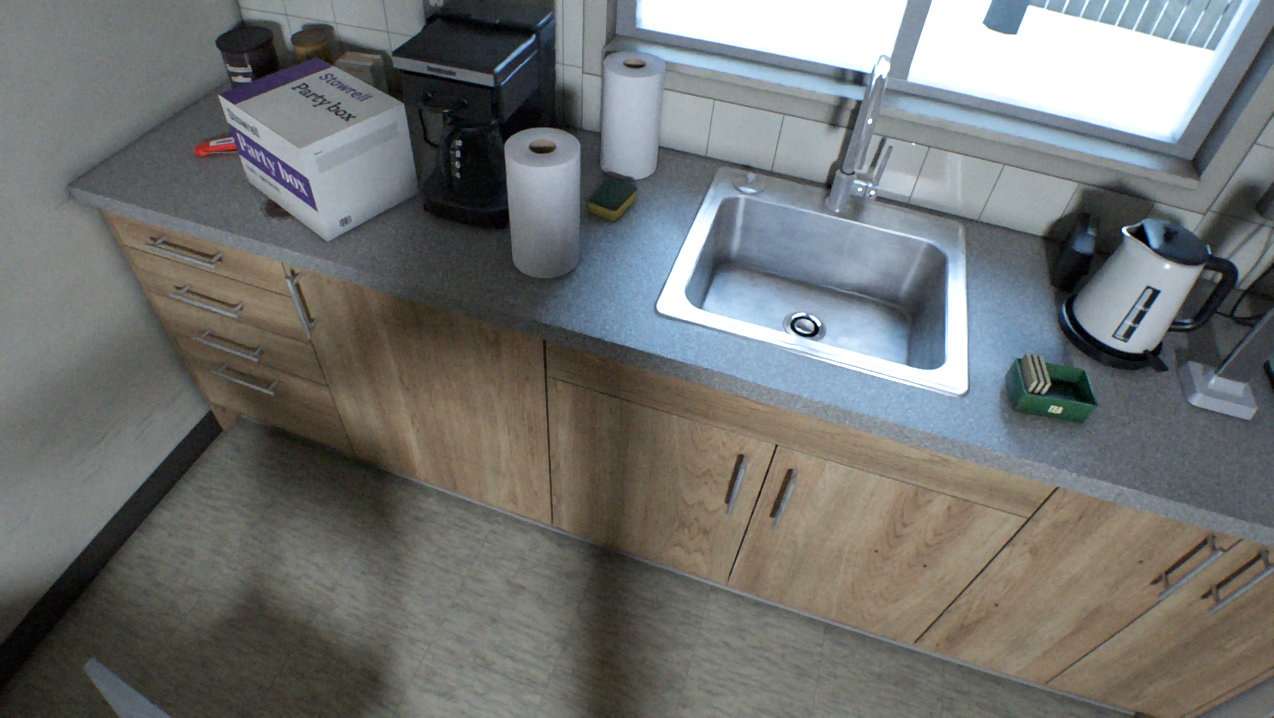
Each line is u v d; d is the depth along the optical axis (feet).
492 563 6.013
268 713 5.044
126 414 5.643
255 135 4.167
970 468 3.707
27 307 4.573
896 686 5.400
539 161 3.634
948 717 5.235
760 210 4.842
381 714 5.101
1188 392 3.673
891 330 4.763
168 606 5.559
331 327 4.877
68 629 5.348
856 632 5.706
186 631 5.427
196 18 5.271
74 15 4.331
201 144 4.928
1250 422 3.574
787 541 4.758
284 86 4.328
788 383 3.645
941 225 4.691
